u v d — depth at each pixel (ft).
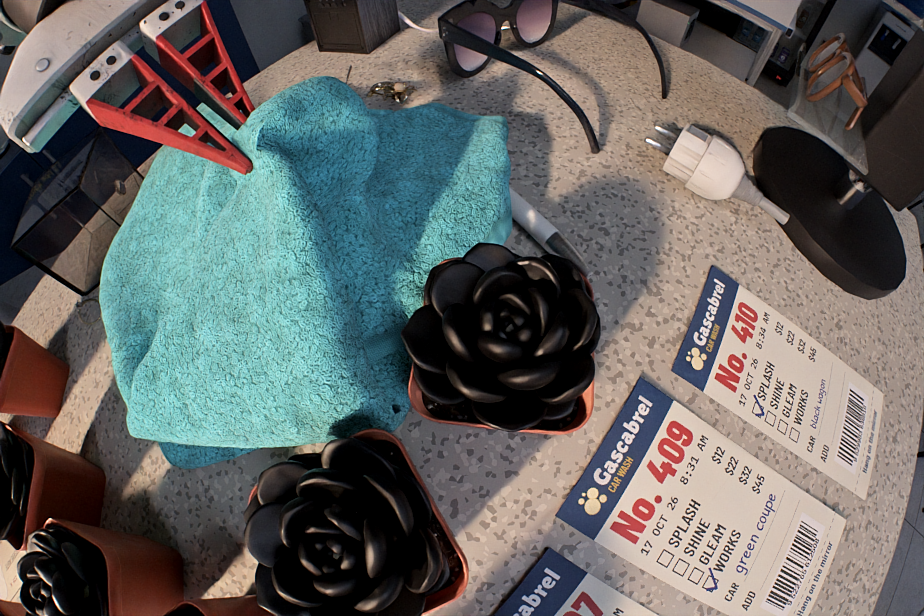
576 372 0.339
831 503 0.443
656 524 0.453
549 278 0.353
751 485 0.470
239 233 0.419
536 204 0.685
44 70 0.186
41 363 0.429
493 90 0.849
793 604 0.372
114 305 0.467
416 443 0.505
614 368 0.554
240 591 0.392
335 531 0.256
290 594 0.222
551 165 0.732
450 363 0.329
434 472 0.488
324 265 0.380
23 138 0.202
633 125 0.805
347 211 0.437
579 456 0.499
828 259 0.606
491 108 0.814
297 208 0.368
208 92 0.359
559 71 0.901
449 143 0.645
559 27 1.041
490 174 0.577
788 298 0.613
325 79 0.425
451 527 0.457
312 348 0.367
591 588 0.416
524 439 0.510
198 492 0.451
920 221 5.053
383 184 0.562
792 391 0.533
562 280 0.387
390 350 0.464
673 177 0.733
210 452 0.437
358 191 0.453
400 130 0.648
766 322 0.587
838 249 0.610
